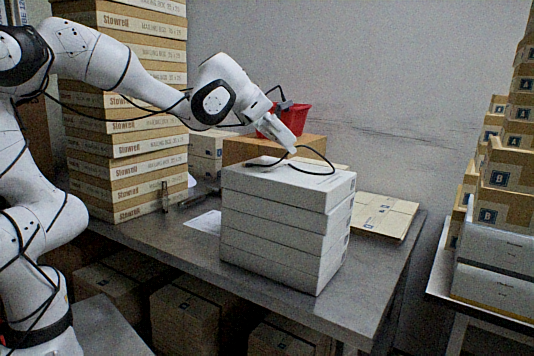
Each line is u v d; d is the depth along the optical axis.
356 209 1.324
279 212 0.825
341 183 0.815
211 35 1.826
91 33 0.681
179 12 1.194
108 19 0.986
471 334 1.458
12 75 0.587
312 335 1.128
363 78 1.461
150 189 1.239
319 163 1.129
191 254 0.983
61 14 1.052
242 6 1.690
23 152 0.652
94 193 1.159
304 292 0.835
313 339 1.110
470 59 1.248
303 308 0.776
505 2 1.161
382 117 1.455
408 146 1.425
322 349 1.174
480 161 1.053
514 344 1.378
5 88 0.623
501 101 1.037
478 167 1.060
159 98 0.845
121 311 1.389
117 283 1.447
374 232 1.135
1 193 0.666
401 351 1.642
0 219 0.611
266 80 1.710
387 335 1.485
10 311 0.671
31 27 0.623
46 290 0.681
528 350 1.356
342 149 1.580
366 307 0.792
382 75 1.418
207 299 1.279
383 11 1.364
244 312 1.423
